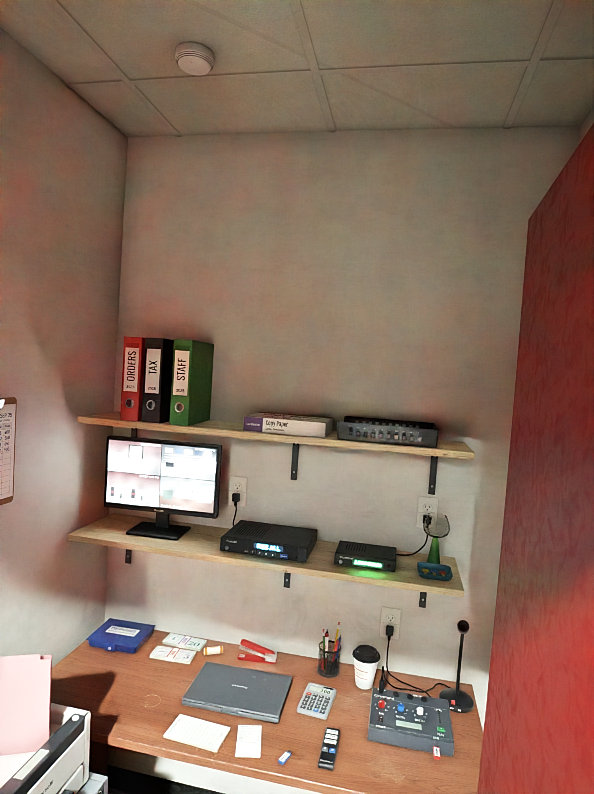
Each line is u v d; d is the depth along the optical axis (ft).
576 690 1.238
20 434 5.162
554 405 1.663
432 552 5.756
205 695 5.372
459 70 4.752
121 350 6.785
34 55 4.923
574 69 4.599
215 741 4.796
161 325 6.661
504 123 5.671
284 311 6.332
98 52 4.794
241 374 6.468
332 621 6.343
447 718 5.153
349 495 6.249
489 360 5.876
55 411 5.670
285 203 6.284
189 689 5.454
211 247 6.491
